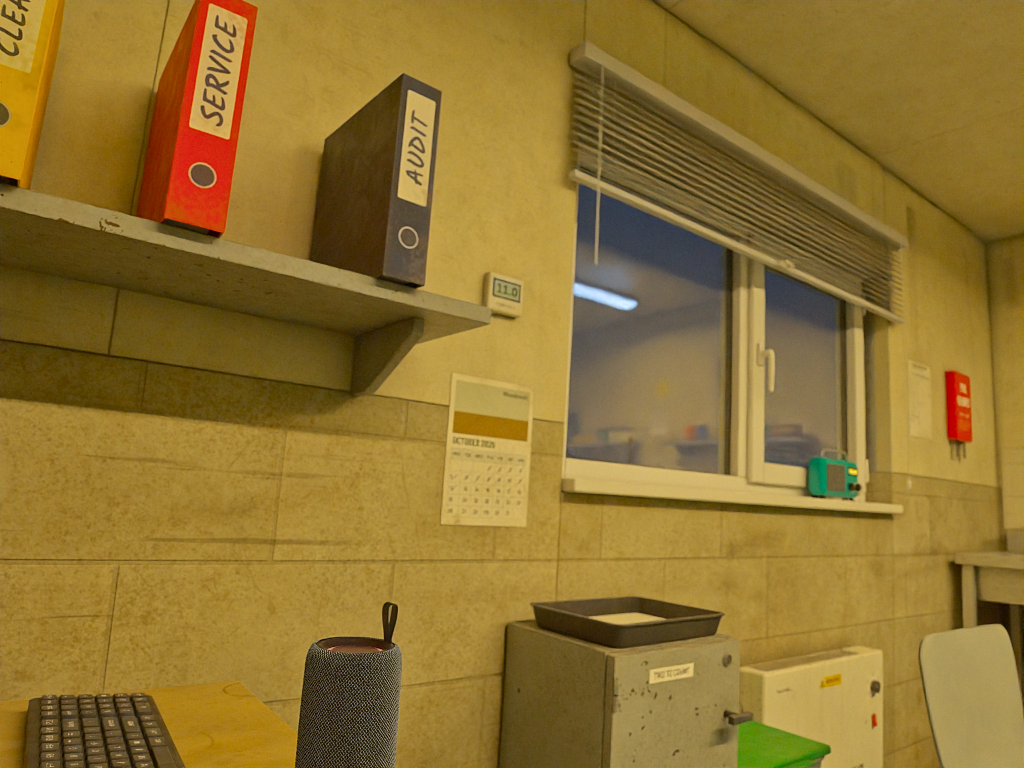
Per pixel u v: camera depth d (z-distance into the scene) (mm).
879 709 2095
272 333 1160
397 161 999
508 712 1346
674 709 1232
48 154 979
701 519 1806
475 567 1366
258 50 1185
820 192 2227
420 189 1021
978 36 1914
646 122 1779
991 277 3302
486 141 1477
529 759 1279
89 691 953
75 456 970
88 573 966
